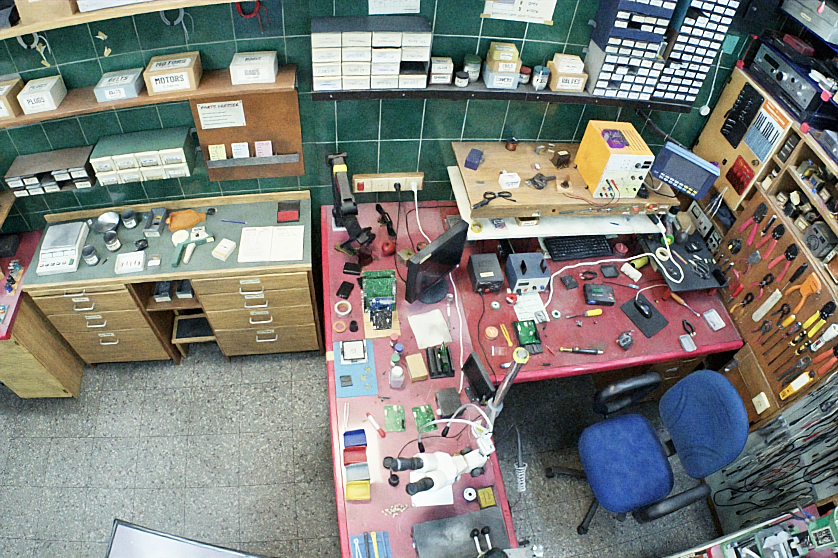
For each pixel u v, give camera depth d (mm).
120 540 1221
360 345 2008
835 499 1633
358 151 2278
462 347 2076
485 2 1769
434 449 1789
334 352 1996
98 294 2069
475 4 1769
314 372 2800
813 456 1743
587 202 2147
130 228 2205
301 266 2179
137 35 1595
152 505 2203
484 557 1180
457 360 2035
